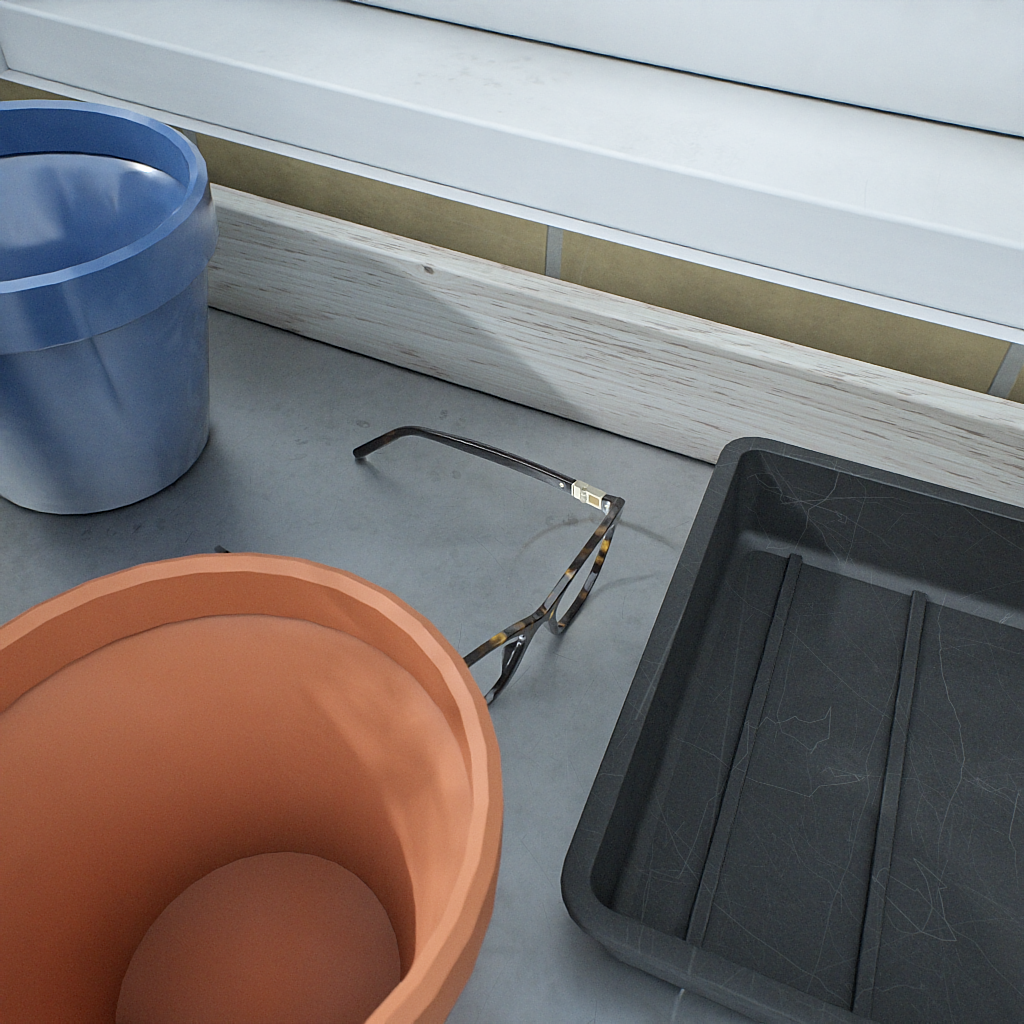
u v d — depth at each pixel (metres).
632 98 0.513
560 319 0.488
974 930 0.345
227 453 0.504
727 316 0.492
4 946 0.263
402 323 0.534
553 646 0.426
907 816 0.374
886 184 0.456
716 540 0.419
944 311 0.456
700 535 0.404
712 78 0.533
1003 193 0.453
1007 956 0.340
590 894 0.299
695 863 0.358
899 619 0.440
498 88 0.516
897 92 0.496
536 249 0.512
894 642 0.431
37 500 0.460
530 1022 0.322
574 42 0.546
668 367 0.480
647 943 0.289
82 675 0.278
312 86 0.516
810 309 0.470
